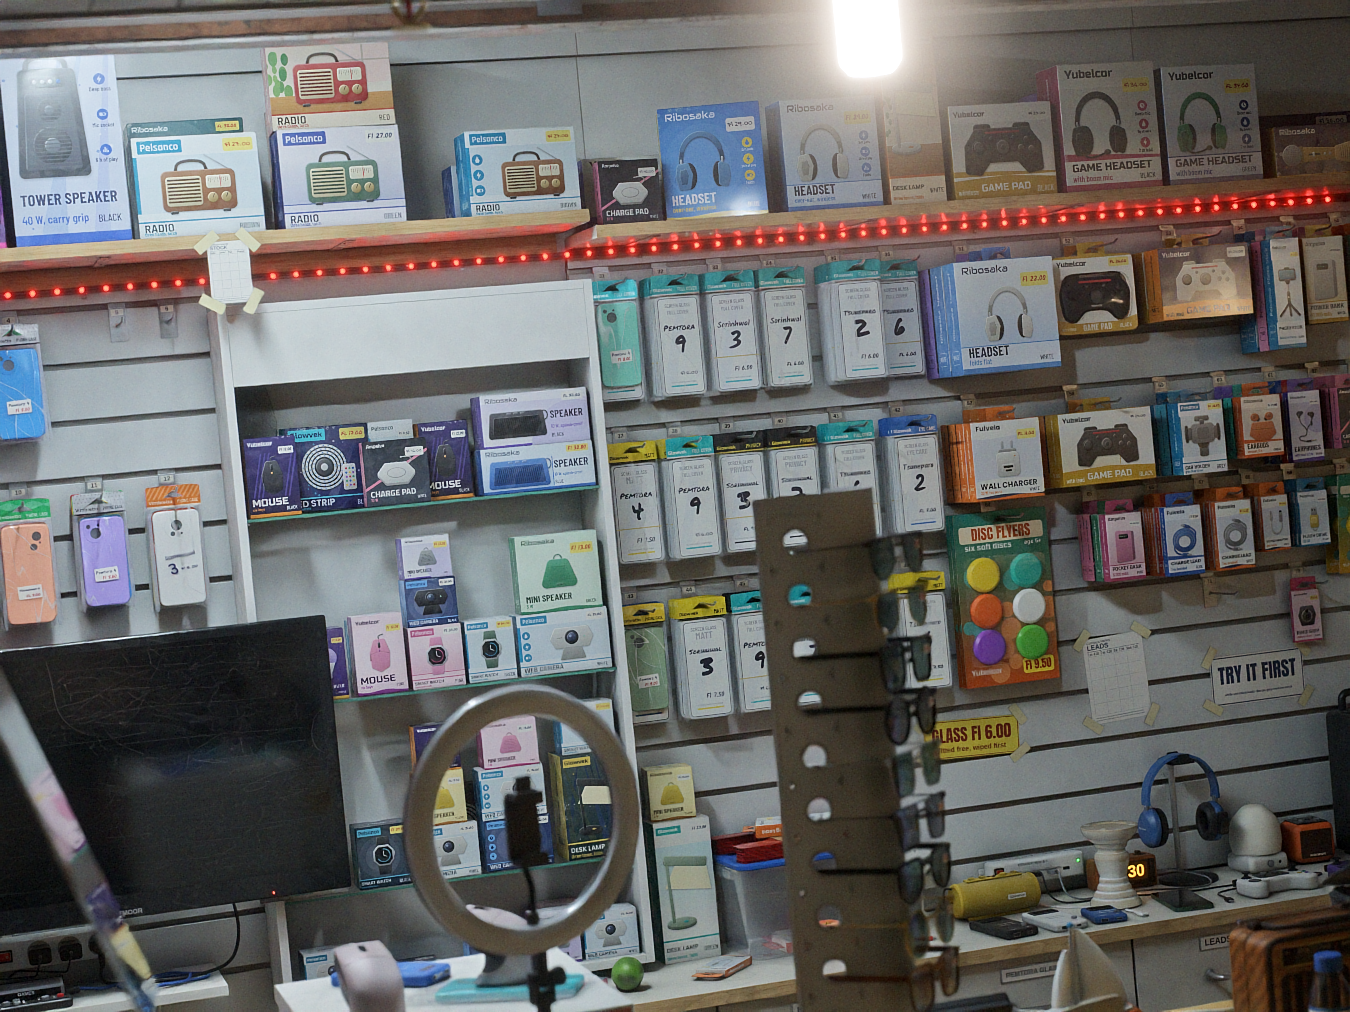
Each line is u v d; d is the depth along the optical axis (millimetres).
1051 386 4978
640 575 4744
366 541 4609
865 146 4651
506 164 4457
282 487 4417
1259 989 2996
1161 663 5049
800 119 4616
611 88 4736
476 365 4490
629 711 4574
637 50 4737
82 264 4406
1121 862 4772
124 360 4487
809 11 3393
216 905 4319
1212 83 4843
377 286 4621
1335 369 5154
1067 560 4990
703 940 4674
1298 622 5108
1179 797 5063
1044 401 4973
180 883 4299
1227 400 4969
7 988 4293
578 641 4565
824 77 4855
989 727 4944
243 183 4324
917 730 4901
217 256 4300
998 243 4943
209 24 3167
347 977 2882
